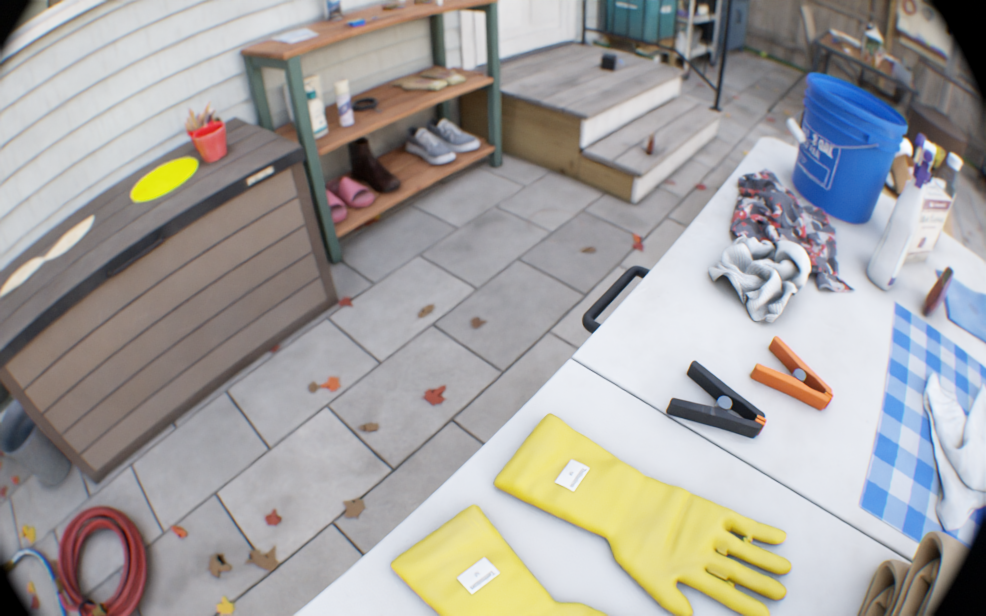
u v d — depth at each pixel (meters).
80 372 1.021
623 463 0.445
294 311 1.599
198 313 1.298
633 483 0.429
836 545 0.356
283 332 1.599
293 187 1.378
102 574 0.941
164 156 1.416
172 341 1.257
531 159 2.418
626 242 1.936
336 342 1.604
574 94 2.209
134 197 1.210
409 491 1.221
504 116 2.375
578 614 0.344
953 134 1.289
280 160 1.284
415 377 1.492
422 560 0.381
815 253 0.653
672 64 3.391
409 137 2.258
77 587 0.856
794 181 0.845
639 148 2.165
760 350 0.552
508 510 0.432
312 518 1.157
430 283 1.795
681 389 0.520
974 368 0.476
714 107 2.604
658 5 2.817
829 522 0.377
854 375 0.508
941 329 0.547
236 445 1.312
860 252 0.694
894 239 0.568
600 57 2.733
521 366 1.509
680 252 0.694
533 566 0.391
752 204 0.723
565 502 0.417
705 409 0.475
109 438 1.165
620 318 0.602
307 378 1.496
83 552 0.976
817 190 0.774
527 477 0.436
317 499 1.198
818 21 3.867
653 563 0.369
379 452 1.306
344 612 0.359
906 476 0.388
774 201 0.710
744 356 0.547
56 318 0.900
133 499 1.144
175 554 1.038
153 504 1.142
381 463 1.281
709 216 0.762
